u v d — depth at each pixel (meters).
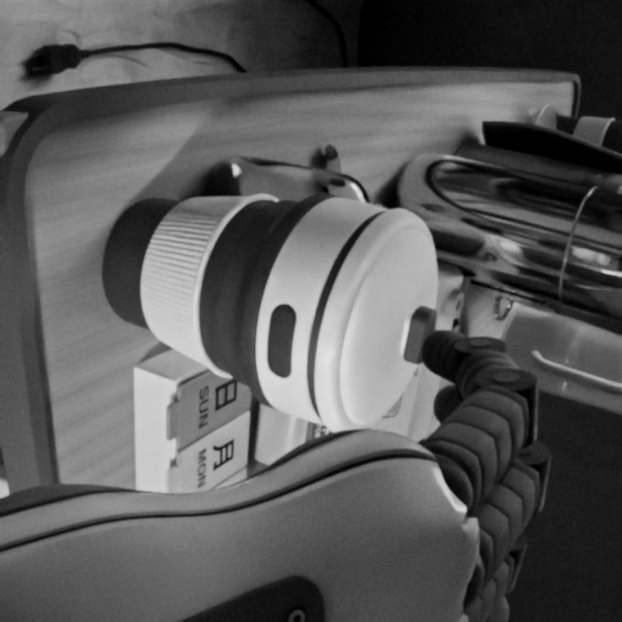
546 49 0.988
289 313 0.264
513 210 0.471
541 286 0.488
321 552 0.110
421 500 0.118
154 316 0.311
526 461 0.161
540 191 0.467
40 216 0.284
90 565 0.098
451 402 0.194
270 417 0.469
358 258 0.253
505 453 0.140
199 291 0.287
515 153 0.570
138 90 0.291
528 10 0.971
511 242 0.477
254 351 0.278
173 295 0.296
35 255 0.290
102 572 0.098
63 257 0.303
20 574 0.095
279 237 0.266
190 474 0.390
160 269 0.297
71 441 0.350
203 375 0.367
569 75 0.744
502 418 0.140
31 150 0.262
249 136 0.369
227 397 0.391
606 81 0.966
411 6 1.059
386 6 1.079
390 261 0.260
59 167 0.282
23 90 0.644
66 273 0.308
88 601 0.097
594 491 1.294
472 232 0.488
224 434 0.402
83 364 0.337
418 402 0.517
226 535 0.107
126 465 0.391
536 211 0.465
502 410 0.142
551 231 0.461
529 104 0.685
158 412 0.370
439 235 0.503
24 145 0.258
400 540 0.115
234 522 0.108
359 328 0.261
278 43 0.906
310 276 0.259
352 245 0.257
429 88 0.505
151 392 0.367
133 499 0.107
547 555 1.408
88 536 0.099
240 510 0.110
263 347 0.274
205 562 0.104
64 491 0.108
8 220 0.267
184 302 0.294
